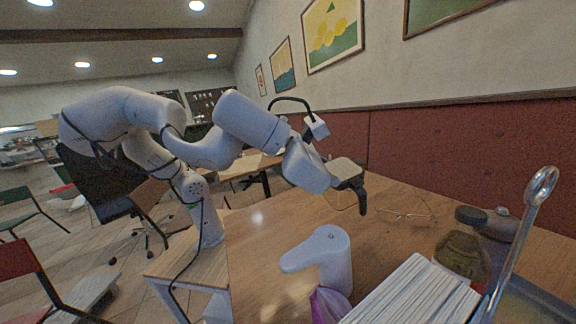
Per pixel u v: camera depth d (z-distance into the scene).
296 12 1.709
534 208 0.181
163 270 0.580
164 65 4.539
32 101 4.145
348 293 0.301
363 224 0.461
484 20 0.657
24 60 3.004
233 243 0.486
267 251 0.435
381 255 0.367
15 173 4.307
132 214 1.620
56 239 2.094
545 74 0.574
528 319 0.234
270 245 0.453
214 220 0.648
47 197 4.149
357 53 1.210
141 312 1.038
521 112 0.602
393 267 0.338
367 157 1.300
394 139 1.061
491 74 0.681
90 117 0.284
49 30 2.364
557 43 0.540
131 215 1.539
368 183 0.657
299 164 0.235
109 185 1.342
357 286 0.317
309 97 1.951
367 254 0.375
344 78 1.388
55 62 3.279
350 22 1.184
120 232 1.967
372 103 1.218
